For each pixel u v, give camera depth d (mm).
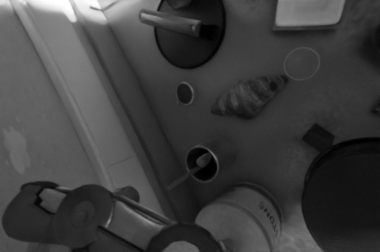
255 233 422
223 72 535
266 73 490
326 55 436
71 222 82
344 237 406
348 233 403
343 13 387
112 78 603
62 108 493
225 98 501
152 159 577
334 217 408
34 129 439
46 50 495
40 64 503
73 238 79
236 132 540
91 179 470
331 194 404
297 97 468
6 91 437
